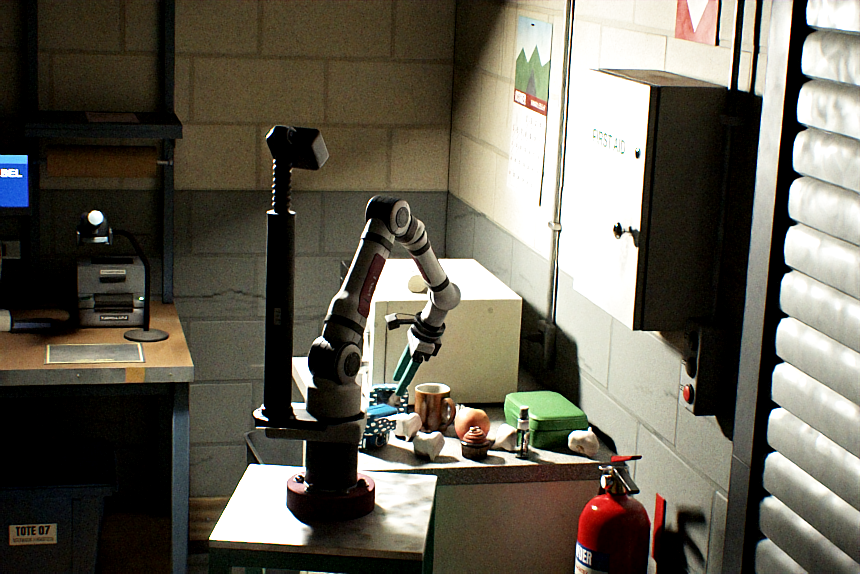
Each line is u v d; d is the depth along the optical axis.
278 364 2.915
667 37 3.179
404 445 3.472
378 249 2.994
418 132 4.915
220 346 4.925
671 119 2.874
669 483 3.183
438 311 3.251
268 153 4.824
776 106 2.530
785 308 2.537
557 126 3.812
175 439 4.199
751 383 2.630
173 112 4.689
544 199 3.986
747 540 2.682
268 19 4.735
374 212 3.014
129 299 4.490
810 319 2.452
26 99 4.631
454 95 4.889
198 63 4.718
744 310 2.654
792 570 2.524
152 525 4.857
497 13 4.404
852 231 2.318
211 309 4.893
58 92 4.647
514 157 4.231
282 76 4.782
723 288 2.916
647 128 2.870
